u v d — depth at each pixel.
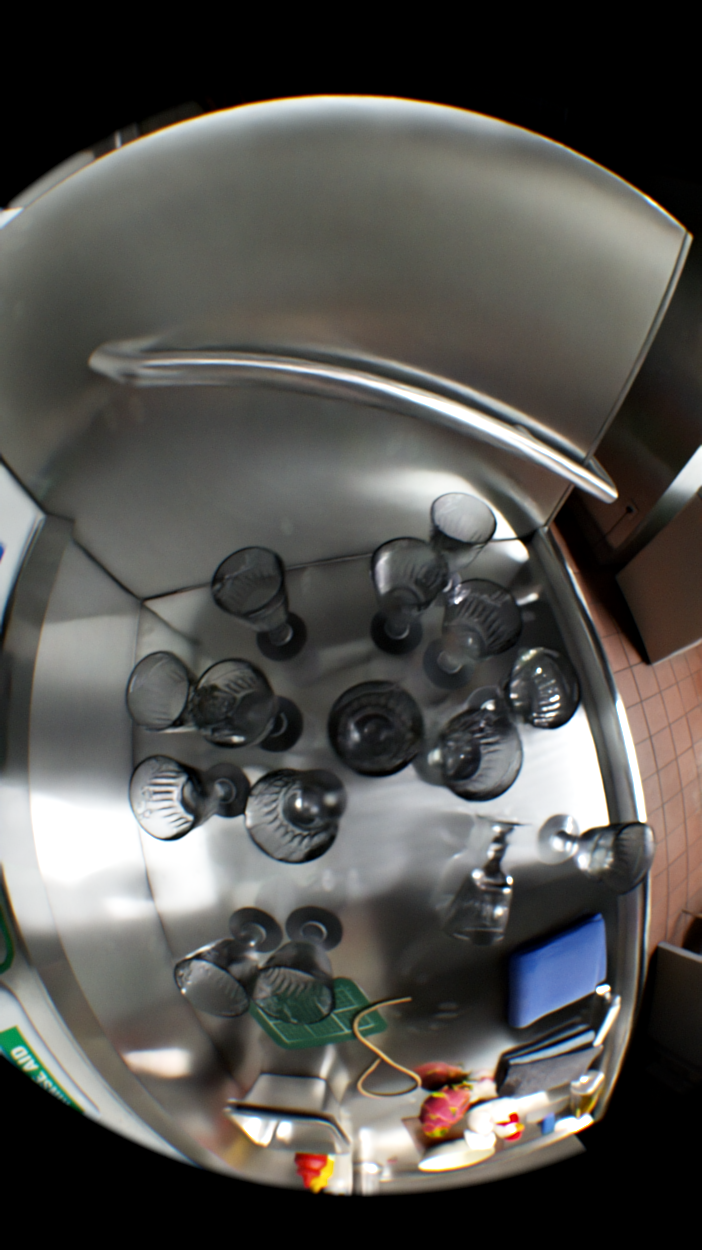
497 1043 0.176
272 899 0.300
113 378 0.136
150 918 0.251
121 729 0.354
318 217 0.088
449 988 0.242
